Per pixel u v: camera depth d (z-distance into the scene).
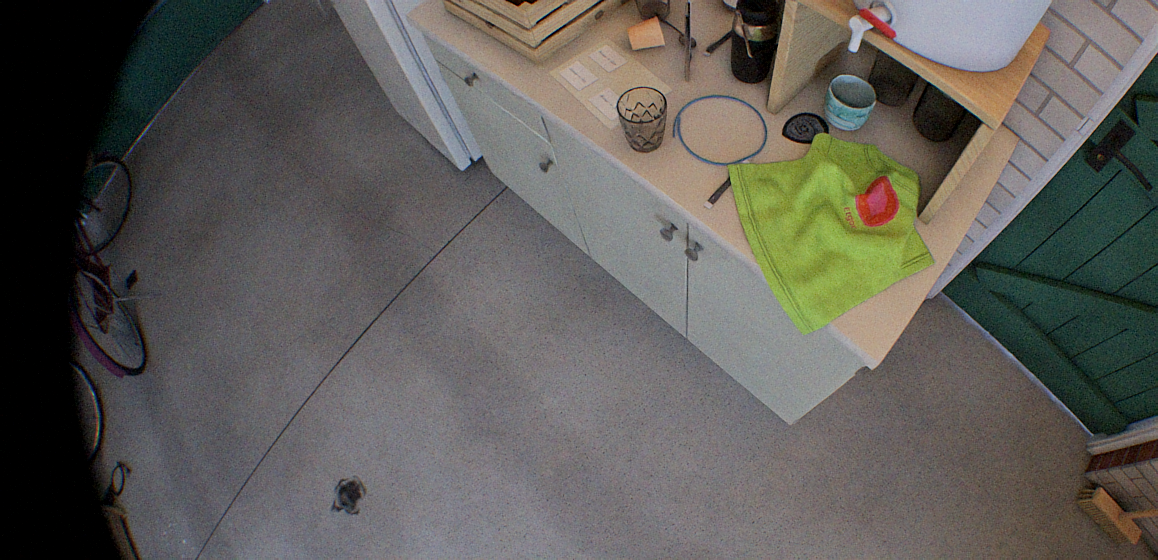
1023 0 0.460
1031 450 1.549
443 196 1.908
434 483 1.553
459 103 1.379
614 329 1.722
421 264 1.813
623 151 0.883
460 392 1.655
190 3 2.031
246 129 2.128
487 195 1.902
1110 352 1.240
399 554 1.468
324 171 1.983
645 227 1.089
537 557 1.480
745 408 1.632
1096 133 0.838
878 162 0.870
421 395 1.651
